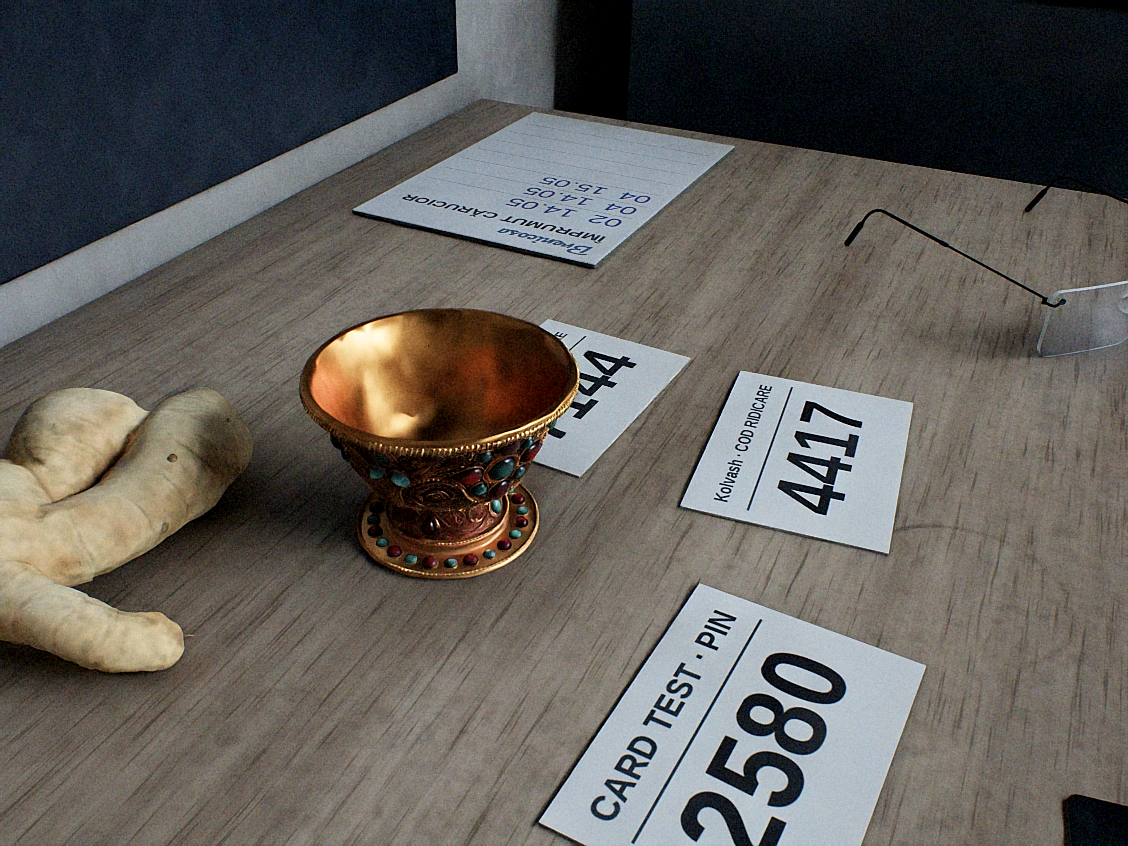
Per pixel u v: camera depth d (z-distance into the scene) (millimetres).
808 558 345
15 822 256
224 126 529
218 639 309
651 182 627
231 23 516
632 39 834
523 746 278
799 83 796
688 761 274
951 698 295
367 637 311
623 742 279
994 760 277
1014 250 559
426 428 363
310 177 624
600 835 255
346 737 280
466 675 299
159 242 527
